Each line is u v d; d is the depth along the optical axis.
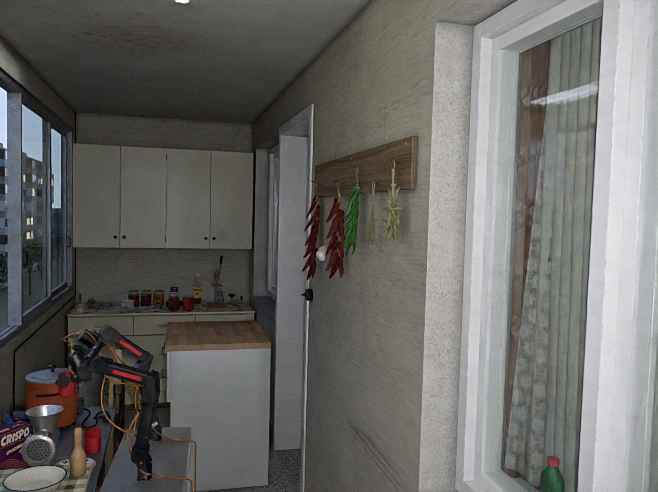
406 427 1.931
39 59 3.396
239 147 5.640
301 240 4.223
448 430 1.847
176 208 5.230
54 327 4.386
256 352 3.653
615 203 1.226
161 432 2.883
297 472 3.921
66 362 4.919
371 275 2.279
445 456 1.850
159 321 5.021
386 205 2.129
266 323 4.715
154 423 2.839
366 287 2.336
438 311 1.811
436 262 1.799
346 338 2.592
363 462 2.350
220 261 5.230
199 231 5.297
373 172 2.211
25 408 2.916
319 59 3.115
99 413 3.196
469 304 1.785
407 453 1.921
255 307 5.321
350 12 2.467
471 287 1.778
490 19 1.684
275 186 5.360
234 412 3.643
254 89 4.070
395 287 2.037
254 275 5.456
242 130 5.637
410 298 1.910
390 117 2.099
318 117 3.123
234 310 5.224
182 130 5.489
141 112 5.168
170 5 2.440
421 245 1.831
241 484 3.683
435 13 1.750
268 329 4.617
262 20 2.600
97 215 5.058
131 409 5.054
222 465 3.645
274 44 2.967
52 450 2.024
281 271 4.198
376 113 2.242
